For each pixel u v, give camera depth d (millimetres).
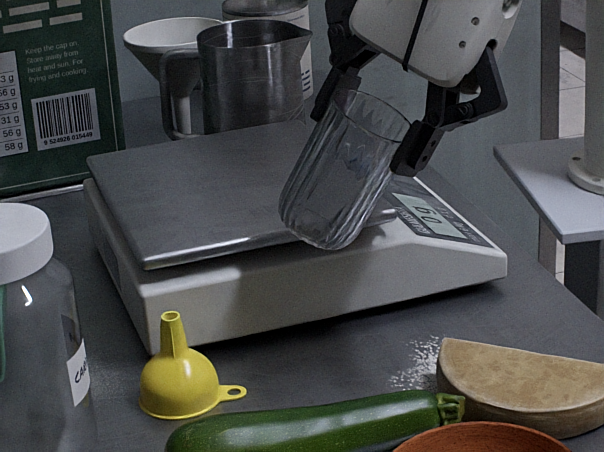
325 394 902
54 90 1228
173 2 1521
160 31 1382
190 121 1445
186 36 1384
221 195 1020
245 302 954
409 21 852
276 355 956
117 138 1272
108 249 1044
